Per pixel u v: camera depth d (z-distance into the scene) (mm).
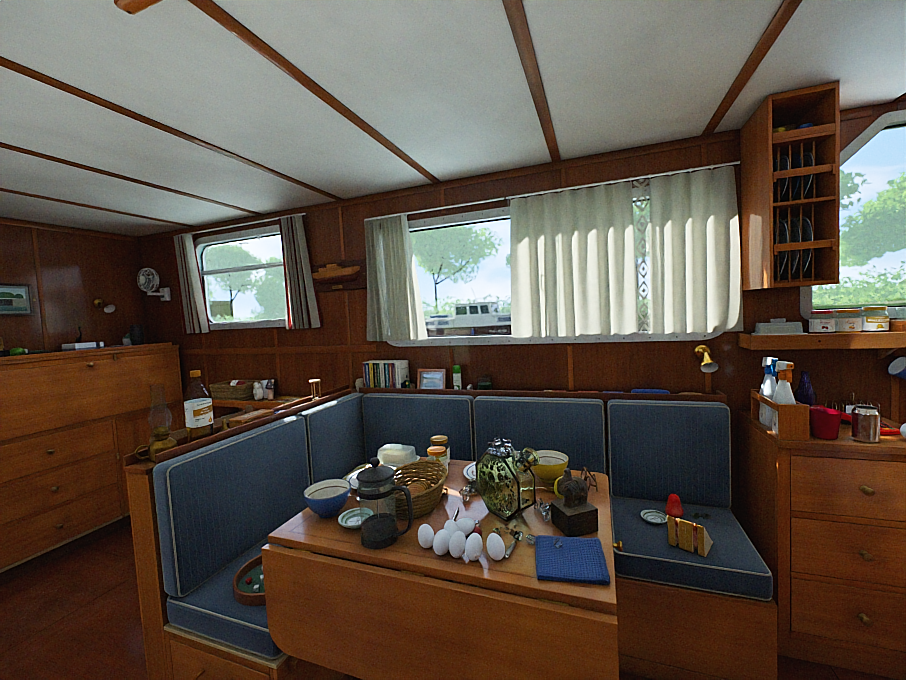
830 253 1371
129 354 2565
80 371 2318
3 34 915
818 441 1301
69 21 888
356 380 2297
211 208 2379
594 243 1853
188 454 1294
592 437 1726
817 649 1349
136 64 1046
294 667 1106
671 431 1611
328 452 1886
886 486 1251
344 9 899
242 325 2693
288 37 978
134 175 1803
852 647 1311
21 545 2057
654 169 1765
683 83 1279
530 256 1959
